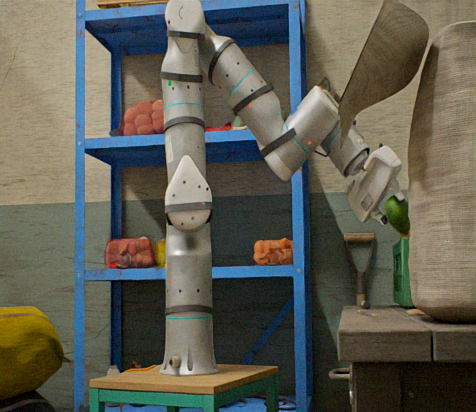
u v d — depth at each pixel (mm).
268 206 2717
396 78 1247
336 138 1843
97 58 2877
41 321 2404
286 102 2733
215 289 2730
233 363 2699
